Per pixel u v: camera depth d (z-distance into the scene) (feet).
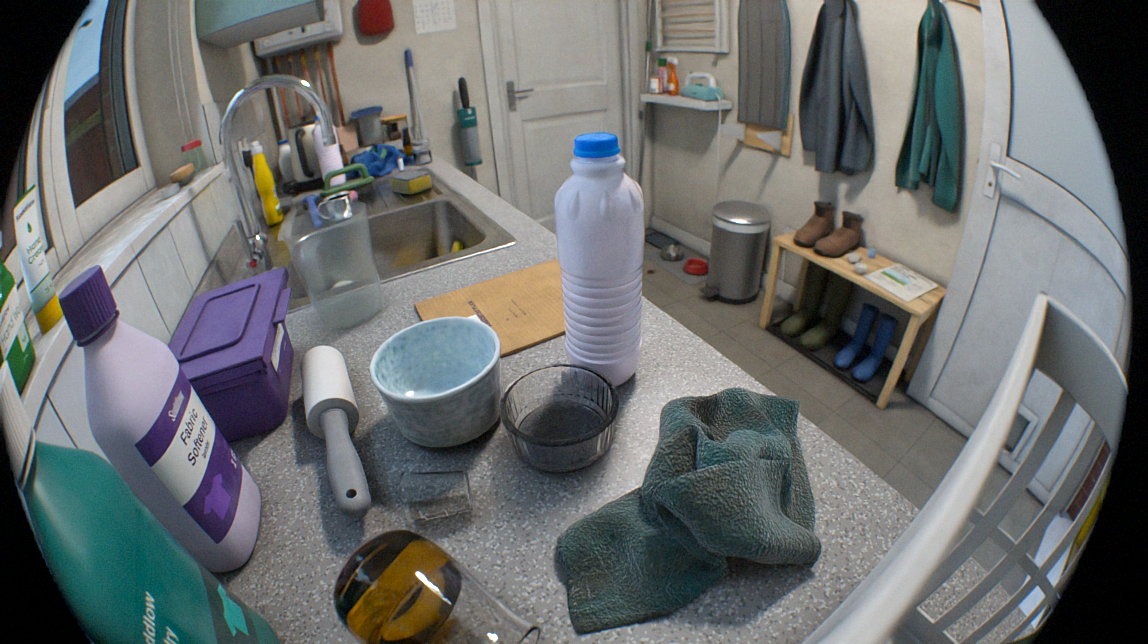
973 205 3.588
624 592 0.875
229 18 2.344
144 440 0.664
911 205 4.731
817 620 0.753
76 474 0.348
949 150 3.737
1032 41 1.820
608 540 0.956
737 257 6.901
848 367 5.666
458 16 6.380
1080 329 0.290
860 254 5.413
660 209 9.868
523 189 8.646
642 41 8.033
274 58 5.209
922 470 4.078
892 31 3.945
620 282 1.232
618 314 1.287
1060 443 2.784
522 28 7.089
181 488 0.750
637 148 9.152
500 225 2.788
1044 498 2.942
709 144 7.820
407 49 6.259
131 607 0.311
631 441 1.268
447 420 1.180
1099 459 1.961
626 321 1.315
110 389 0.611
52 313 0.709
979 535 0.491
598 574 0.913
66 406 0.681
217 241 2.497
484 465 1.228
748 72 6.184
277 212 3.366
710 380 1.457
